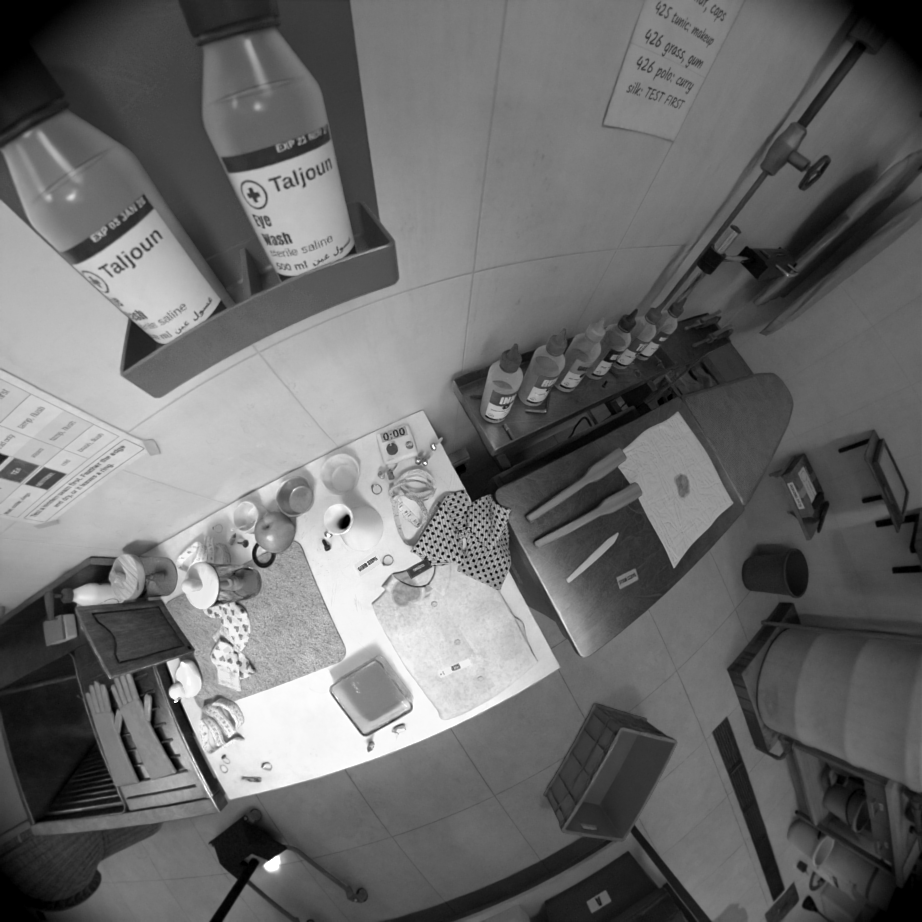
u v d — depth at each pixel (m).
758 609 1.371
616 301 0.572
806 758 0.882
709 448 0.621
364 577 0.531
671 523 0.556
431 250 0.290
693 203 0.336
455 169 0.207
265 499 0.559
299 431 0.482
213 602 0.363
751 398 0.692
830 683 0.728
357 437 0.612
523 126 0.181
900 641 0.567
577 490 0.537
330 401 0.458
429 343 0.451
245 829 0.772
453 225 0.269
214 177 0.122
